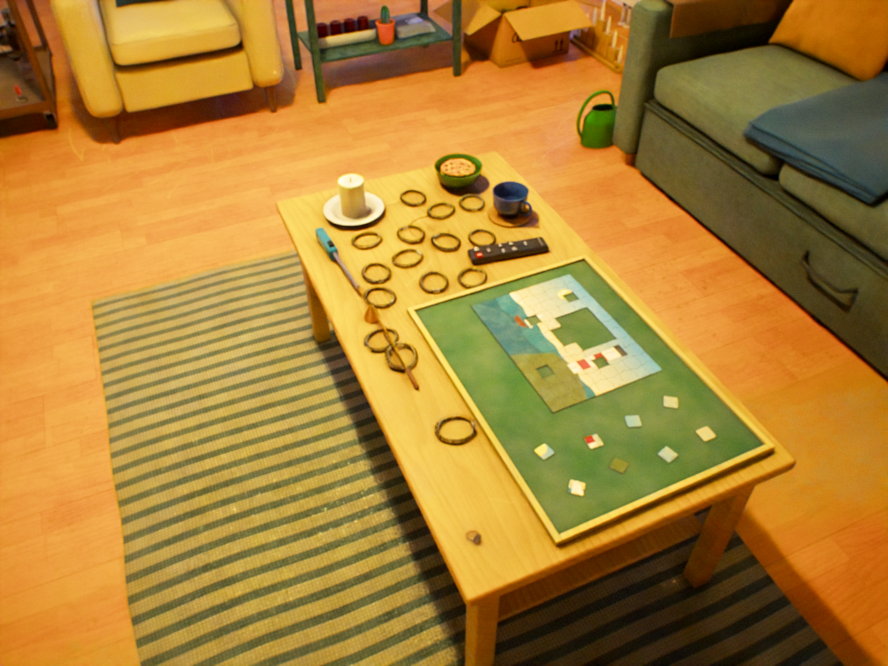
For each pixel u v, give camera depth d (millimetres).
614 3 3896
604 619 1440
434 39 3187
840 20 2230
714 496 1143
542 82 3259
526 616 1446
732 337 2039
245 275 2252
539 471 1170
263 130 2953
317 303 1935
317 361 1974
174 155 2814
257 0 2692
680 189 2441
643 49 2374
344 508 1635
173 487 1679
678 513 1123
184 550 1558
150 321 2099
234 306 2144
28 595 1491
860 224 1818
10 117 2836
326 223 1699
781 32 2425
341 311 1471
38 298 2191
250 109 3093
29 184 2673
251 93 3207
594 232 2412
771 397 1874
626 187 2613
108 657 1397
